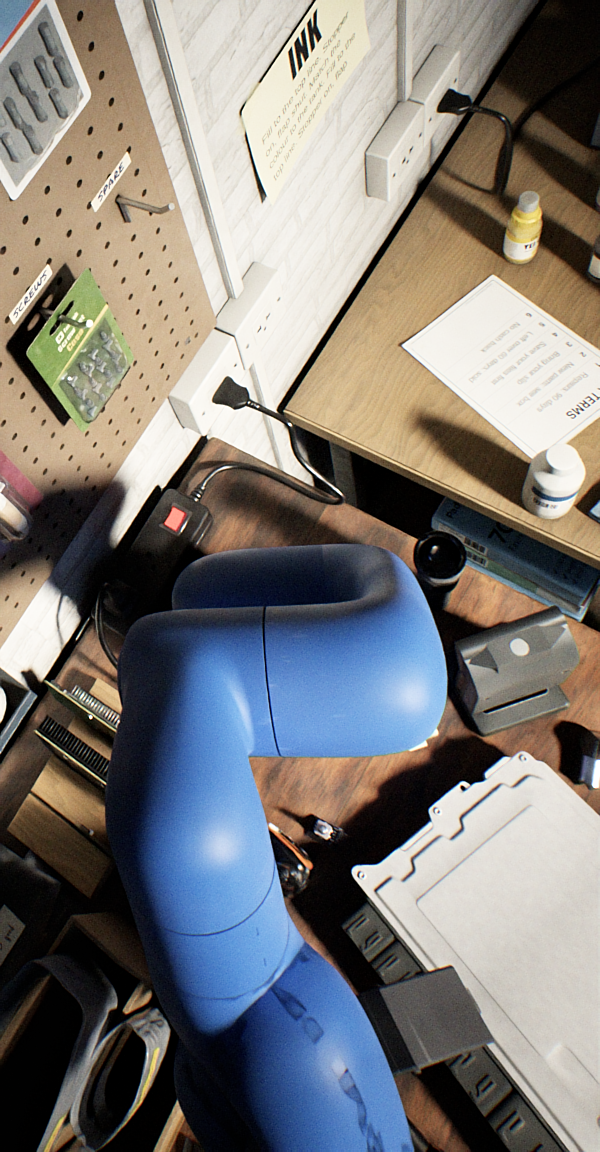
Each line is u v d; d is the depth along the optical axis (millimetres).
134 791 467
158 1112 822
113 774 484
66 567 951
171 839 447
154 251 764
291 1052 468
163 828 450
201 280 857
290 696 500
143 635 544
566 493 1008
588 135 1266
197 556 1016
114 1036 750
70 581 974
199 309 880
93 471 852
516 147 1294
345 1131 465
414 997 621
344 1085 465
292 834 876
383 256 1291
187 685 502
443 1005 631
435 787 854
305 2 832
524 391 1149
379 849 848
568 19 1352
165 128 741
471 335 1201
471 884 783
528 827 789
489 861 786
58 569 938
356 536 970
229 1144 543
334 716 493
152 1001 829
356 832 859
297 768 897
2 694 795
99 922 813
